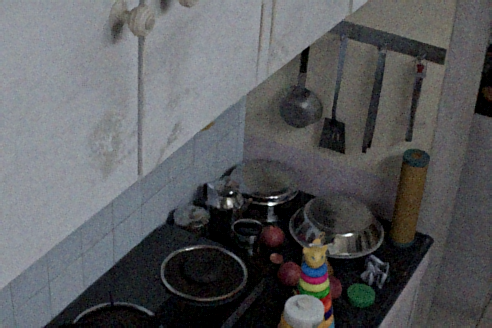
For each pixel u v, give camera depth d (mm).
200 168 2224
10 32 720
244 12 1092
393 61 2095
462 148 2270
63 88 811
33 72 764
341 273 2104
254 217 2252
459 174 2344
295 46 1271
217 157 2293
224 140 2300
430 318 3330
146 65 919
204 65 1038
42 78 778
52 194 846
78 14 796
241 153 2420
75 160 864
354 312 1988
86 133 868
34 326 1760
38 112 788
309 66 2212
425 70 2033
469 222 3156
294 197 2270
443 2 1969
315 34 1325
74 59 813
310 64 2208
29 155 795
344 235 2125
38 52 762
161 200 2091
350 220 2174
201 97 1055
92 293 1856
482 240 3161
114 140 916
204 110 1073
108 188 935
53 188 845
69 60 806
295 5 1227
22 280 1677
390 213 2285
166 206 2122
